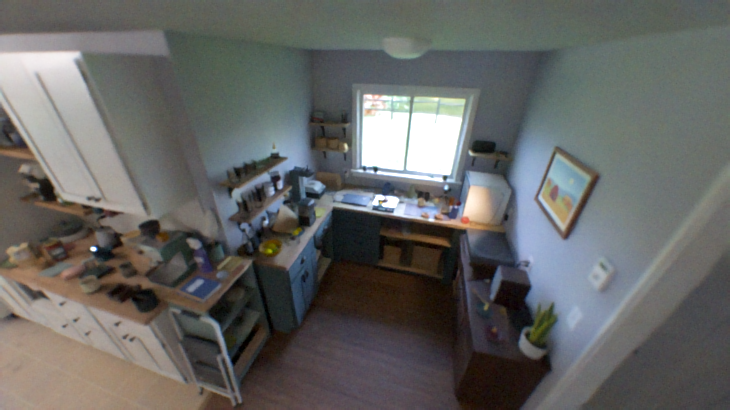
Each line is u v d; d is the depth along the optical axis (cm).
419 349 225.1
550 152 176.9
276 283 203.6
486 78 236.1
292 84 241.9
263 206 199.1
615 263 106.9
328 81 276.4
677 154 86.8
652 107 99.5
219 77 158.7
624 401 158.2
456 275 271.4
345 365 211.9
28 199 189.6
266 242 206.9
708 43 81.2
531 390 151.4
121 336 177.9
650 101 100.8
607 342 106.4
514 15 75.3
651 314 94.9
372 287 287.6
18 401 183.1
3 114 180.6
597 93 134.7
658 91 97.7
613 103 121.6
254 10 75.7
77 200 155.2
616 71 122.5
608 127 122.8
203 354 167.8
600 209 120.4
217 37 152.9
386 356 219.1
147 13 81.7
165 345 164.8
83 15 85.5
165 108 141.3
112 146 122.6
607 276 107.7
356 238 294.7
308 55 263.6
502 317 166.2
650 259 91.3
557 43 149.7
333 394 192.9
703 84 81.2
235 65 169.9
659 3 57.0
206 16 86.2
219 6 70.9
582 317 121.7
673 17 70.6
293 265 202.6
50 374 200.0
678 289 87.7
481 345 149.1
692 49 86.3
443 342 231.1
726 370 128.6
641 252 95.4
